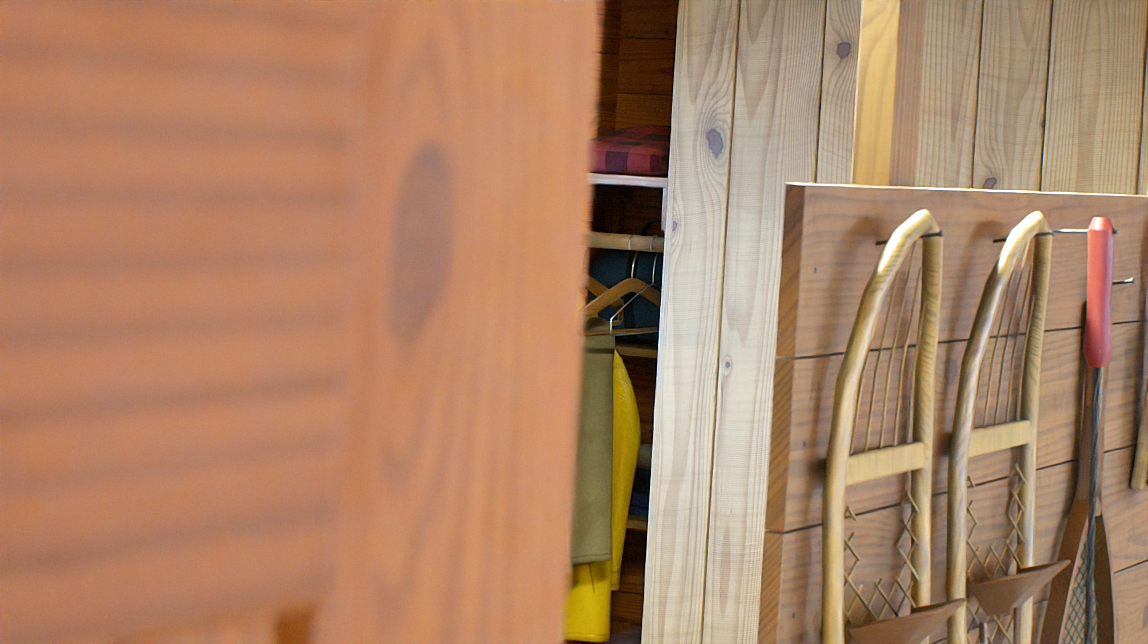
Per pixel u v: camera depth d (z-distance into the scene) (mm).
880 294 2206
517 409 472
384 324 411
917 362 2365
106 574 296
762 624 2174
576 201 498
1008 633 2686
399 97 430
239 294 315
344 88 333
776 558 2167
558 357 484
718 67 5253
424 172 438
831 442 2195
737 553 5264
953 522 2455
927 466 2379
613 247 5658
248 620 325
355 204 401
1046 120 4935
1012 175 4970
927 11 5041
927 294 2334
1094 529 2671
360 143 401
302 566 333
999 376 2598
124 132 292
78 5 283
